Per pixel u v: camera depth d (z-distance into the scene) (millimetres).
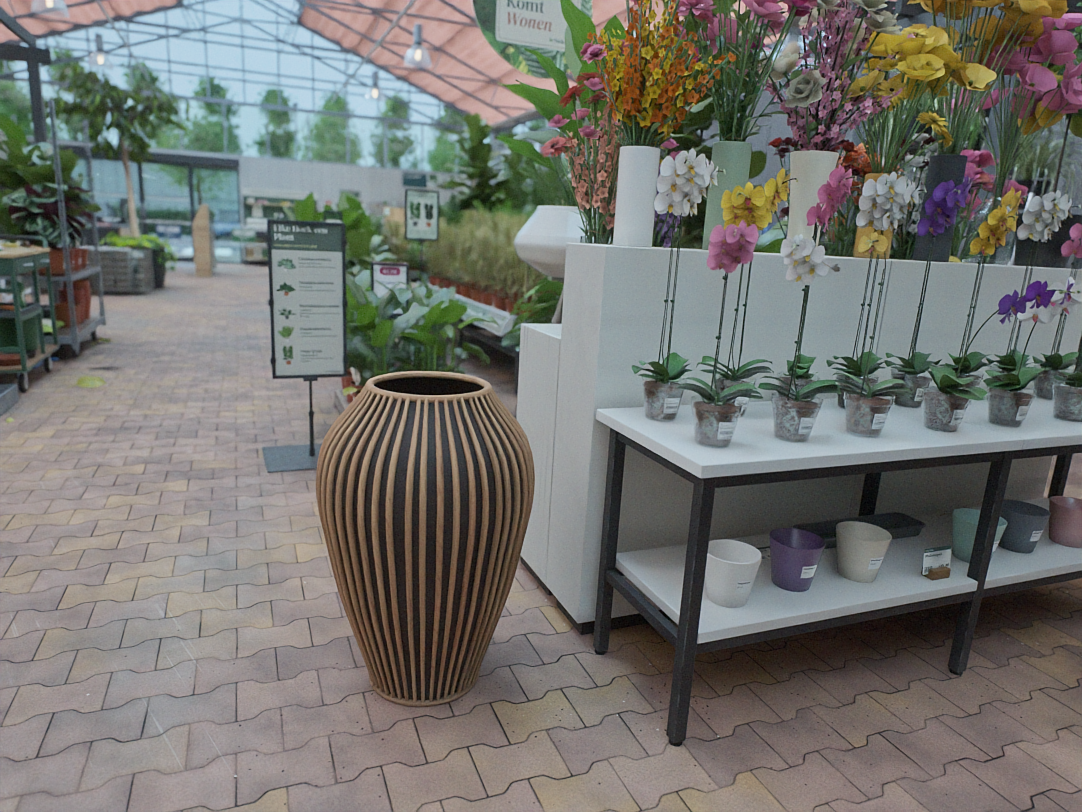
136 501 3019
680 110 1927
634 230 1982
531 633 2190
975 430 1957
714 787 1612
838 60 2130
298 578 2447
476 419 1661
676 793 1588
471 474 1596
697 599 1643
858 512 2473
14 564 2435
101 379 4997
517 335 4406
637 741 1745
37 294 4889
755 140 9818
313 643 2076
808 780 1649
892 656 2174
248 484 3282
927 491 2578
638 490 2107
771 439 1751
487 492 1618
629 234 1987
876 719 1877
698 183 1721
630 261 1917
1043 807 1607
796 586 1885
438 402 1632
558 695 1903
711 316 2055
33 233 5500
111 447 3687
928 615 2434
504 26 4182
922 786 1650
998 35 2377
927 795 1623
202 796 1508
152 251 11238
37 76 7270
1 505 2904
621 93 1900
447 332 4222
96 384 4925
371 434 1621
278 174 18173
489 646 2109
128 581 2365
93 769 1564
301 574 2476
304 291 3508
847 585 1948
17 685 1823
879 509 2508
